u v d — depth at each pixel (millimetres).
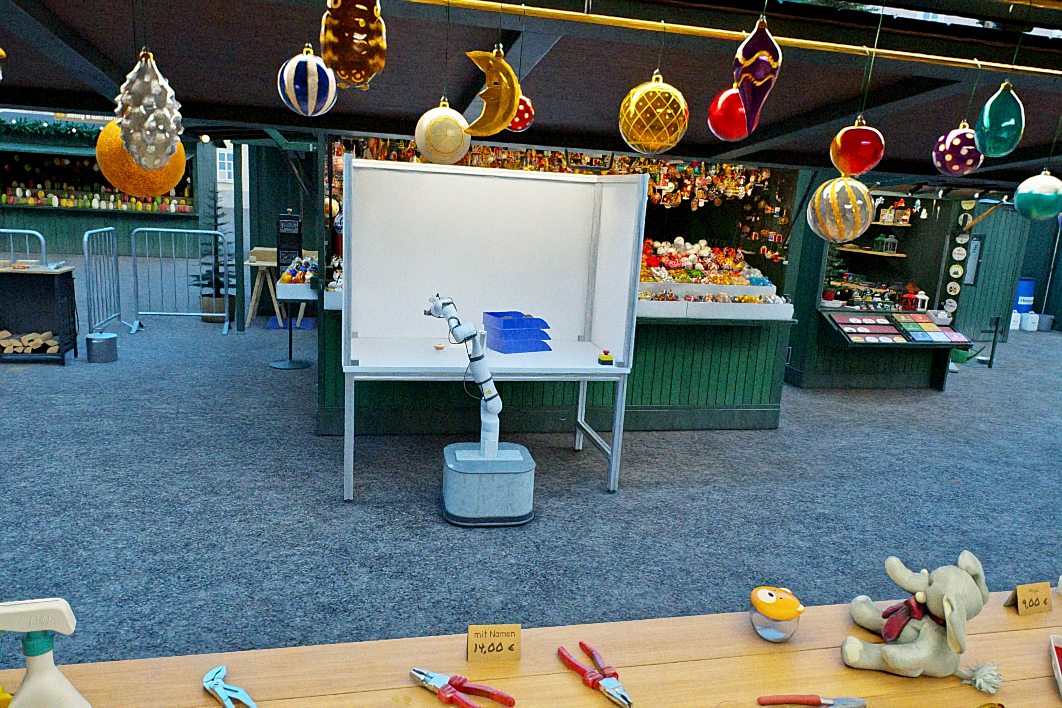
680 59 1315
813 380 7323
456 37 1236
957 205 7280
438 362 4087
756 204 6140
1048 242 12494
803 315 7286
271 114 1861
